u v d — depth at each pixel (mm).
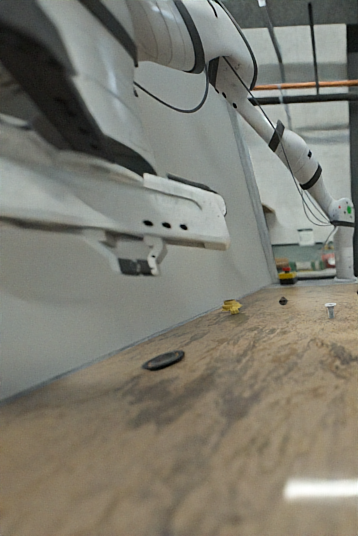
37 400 150
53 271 189
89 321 213
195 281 373
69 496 86
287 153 447
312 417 121
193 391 151
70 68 100
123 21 163
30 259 175
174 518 77
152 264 183
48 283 185
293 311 359
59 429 122
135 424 123
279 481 87
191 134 388
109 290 233
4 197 126
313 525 72
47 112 117
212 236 212
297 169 481
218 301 439
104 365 198
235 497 82
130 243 261
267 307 398
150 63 308
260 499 81
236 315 352
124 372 183
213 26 263
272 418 122
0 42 90
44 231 151
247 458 98
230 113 536
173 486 88
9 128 123
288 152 446
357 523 72
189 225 197
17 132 125
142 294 272
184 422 122
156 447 107
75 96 113
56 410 139
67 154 139
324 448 101
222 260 465
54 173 141
